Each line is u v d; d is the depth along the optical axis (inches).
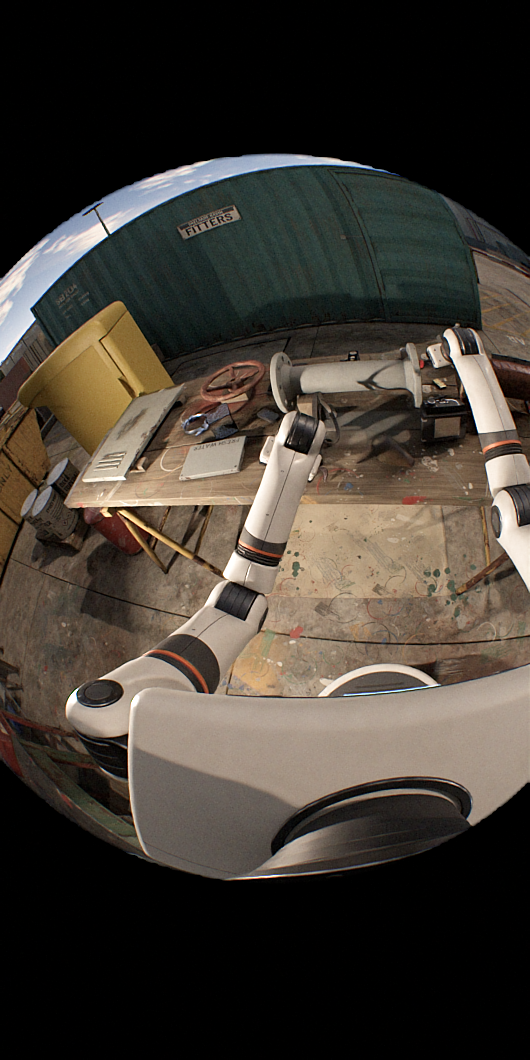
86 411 58.80
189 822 3.23
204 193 54.42
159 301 113.32
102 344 48.16
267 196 58.19
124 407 61.64
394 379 28.93
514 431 13.75
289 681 48.31
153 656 11.55
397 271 80.81
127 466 39.83
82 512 85.27
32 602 80.33
